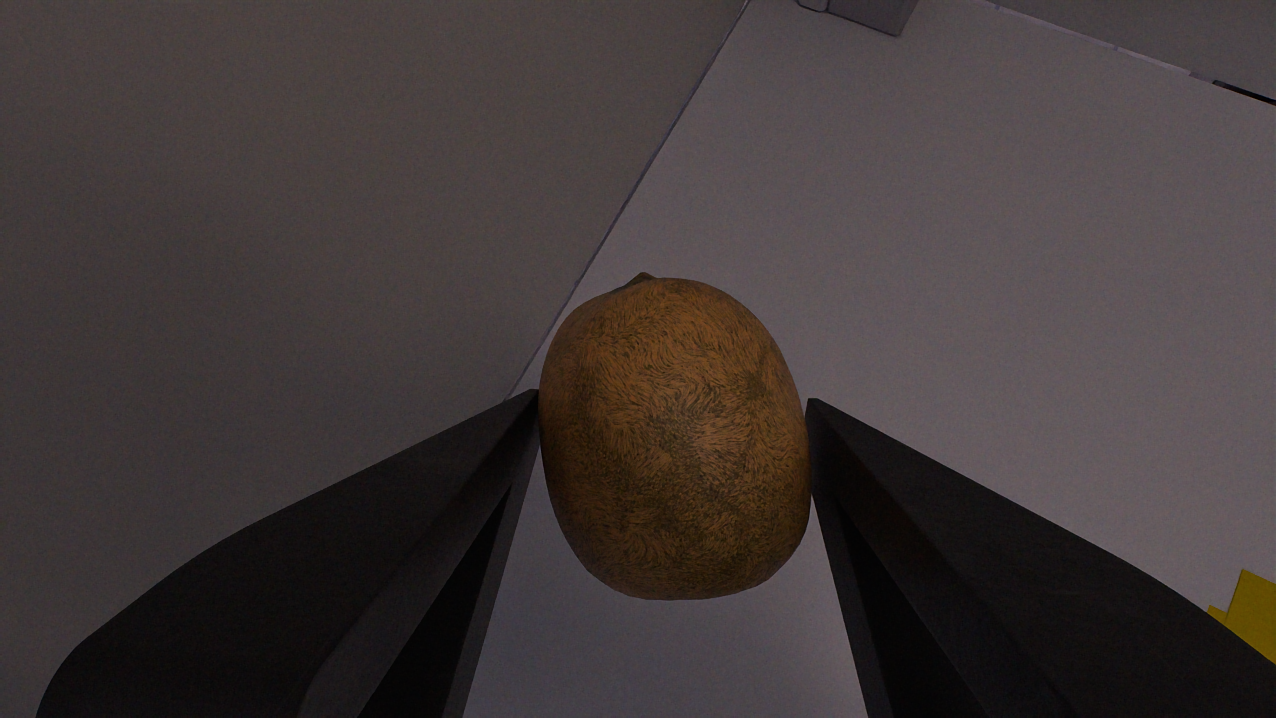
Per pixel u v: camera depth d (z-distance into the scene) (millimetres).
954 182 291
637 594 117
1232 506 249
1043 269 278
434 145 177
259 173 136
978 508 93
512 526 123
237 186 133
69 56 100
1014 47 305
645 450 104
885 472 103
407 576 81
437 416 241
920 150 296
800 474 113
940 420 266
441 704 98
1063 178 287
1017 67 302
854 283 283
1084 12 294
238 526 176
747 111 308
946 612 82
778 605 254
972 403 266
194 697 61
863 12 307
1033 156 291
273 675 63
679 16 268
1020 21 308
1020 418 264
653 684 250
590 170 260
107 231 116
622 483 106
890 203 291
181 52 113
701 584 109
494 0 173
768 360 112
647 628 255
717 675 249
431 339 216
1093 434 260
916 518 91
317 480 197
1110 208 282
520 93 200
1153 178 284
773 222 293
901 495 96
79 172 108
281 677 63
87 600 145
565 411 113
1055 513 254
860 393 271
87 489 134
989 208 286
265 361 159
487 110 190
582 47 218
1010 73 301
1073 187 286
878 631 105
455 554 96
